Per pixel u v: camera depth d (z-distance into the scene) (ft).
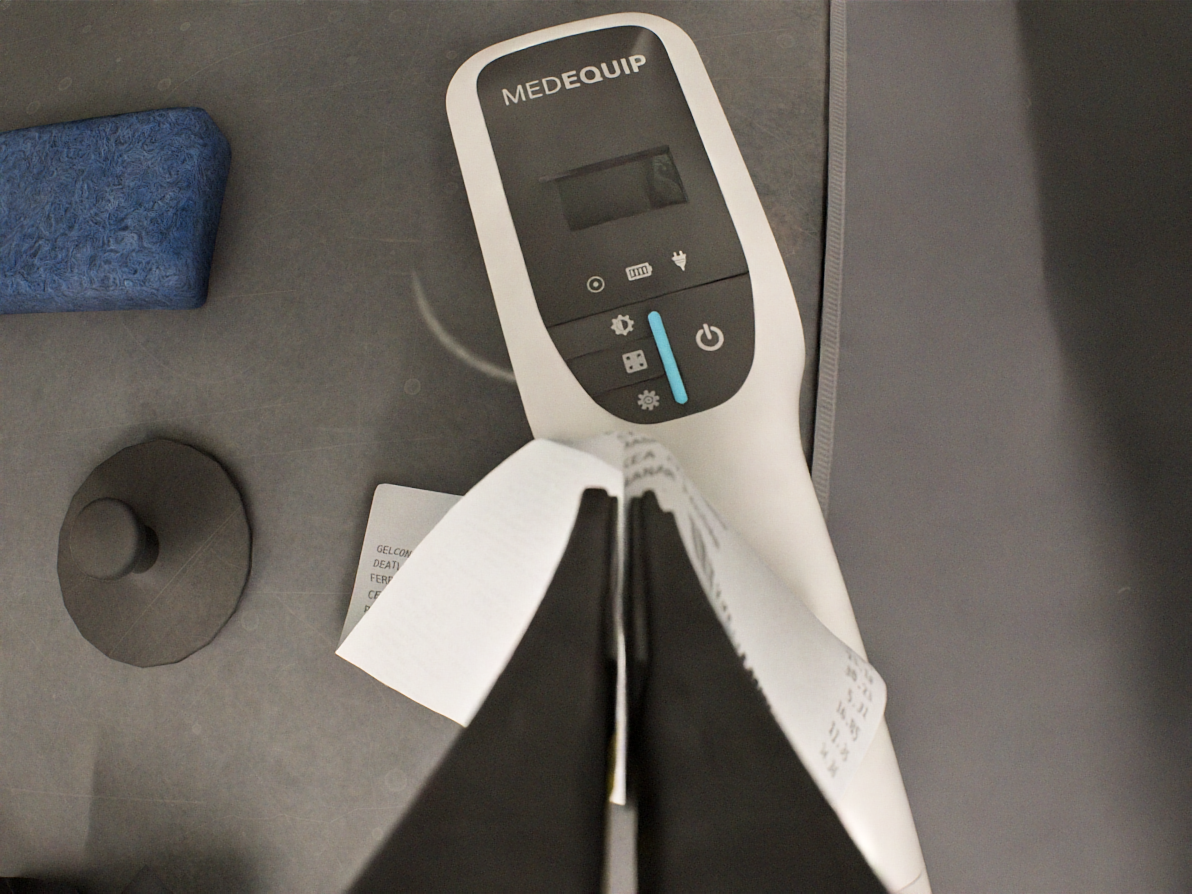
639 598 0.276
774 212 0.860
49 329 0.879
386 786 0.743
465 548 0.587
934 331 0.808
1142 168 0.842
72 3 1.007
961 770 0.708
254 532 0.808
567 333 0.637
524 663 0.236
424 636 0.665
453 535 0.579
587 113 0.684
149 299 0.833
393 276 0.865
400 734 0.755
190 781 0.751
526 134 0.682
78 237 0.813
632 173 0.675
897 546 0.761
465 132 0.695
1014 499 0.764
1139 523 0.750
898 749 0.716
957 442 0.780
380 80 0.928
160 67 0.960
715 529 0.386
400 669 0.695
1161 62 0.878
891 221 0.839
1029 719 0.714
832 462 0.783
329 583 0.792
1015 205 0.837
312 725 0.760
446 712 0.701
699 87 0.692
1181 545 0.741
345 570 0.794
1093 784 0.694
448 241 0.871
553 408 0.637
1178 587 0.732
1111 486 0.761
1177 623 0.723
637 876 0.224
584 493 0.341
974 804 0.699
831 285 0.825
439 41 0.937
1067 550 0.749
